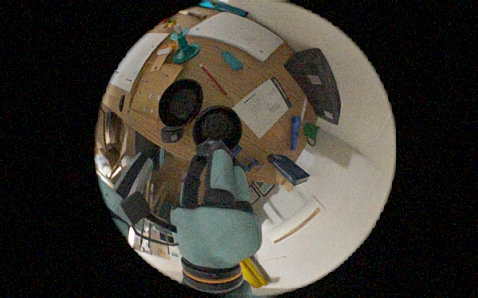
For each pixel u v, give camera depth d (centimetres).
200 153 14.4
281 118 35.0
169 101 15.8
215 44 13.0
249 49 16.7
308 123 40.6
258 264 42.4
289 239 59.0
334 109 23.3
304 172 31.5
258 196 141.1
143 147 47.0
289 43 17.0
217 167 7.7
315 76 16.7
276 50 19.7
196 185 13.1
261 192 138.7
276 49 19.4
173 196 111.6
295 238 54.1
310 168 95.1
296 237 54.4
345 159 53.2
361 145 26.5
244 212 5.3
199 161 15.6
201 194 131.5
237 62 17.9
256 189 154.2
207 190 6.2
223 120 25.9
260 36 12.9
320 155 88.5
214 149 10.1
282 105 32.5
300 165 105.5
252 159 35.7
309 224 54.4
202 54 14.1
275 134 37.1
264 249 68.5
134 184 18.6
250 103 28.1
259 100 28.7
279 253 47.2
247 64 21.4
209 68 18.3
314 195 74.3
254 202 141.0
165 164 89.3
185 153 26.8
